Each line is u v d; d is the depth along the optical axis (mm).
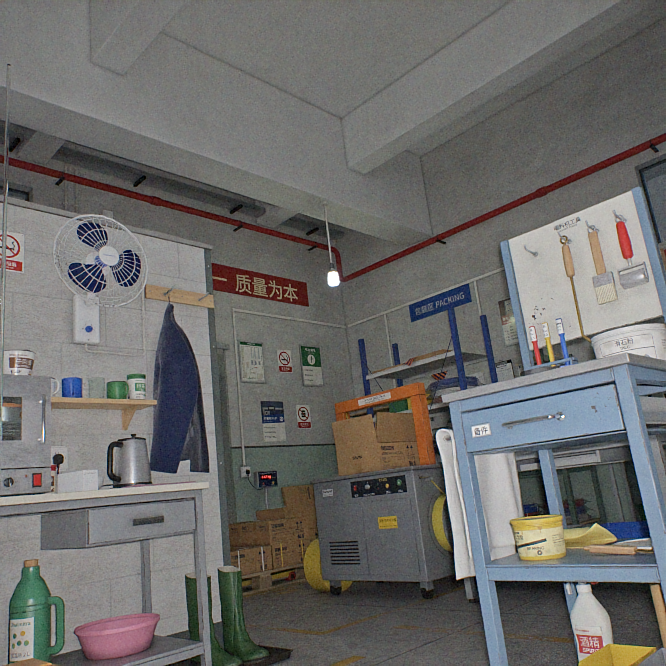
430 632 2755
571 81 5857
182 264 3242
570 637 2410
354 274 7471
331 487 4135
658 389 1549
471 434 1455
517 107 6247
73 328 2724
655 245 1594
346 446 4087
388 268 7267
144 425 2859
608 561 1247
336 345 7462
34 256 2703
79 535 2130
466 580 3337
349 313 7650
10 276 2609
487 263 6314
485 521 1562
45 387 2213
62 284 2759
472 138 6601
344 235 7853
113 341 2859
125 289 2972
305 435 6746
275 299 6945
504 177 6273
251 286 6744
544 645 2341
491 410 1424
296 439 6642
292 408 6715
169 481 2875
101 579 2550
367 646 2634
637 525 3205
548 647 2308
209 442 3079
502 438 1397
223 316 6382
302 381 6921
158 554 2747
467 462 1458
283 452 6472
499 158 6337
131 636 2182
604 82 5626
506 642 2445
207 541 2931
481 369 6239
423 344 6790
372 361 7299
